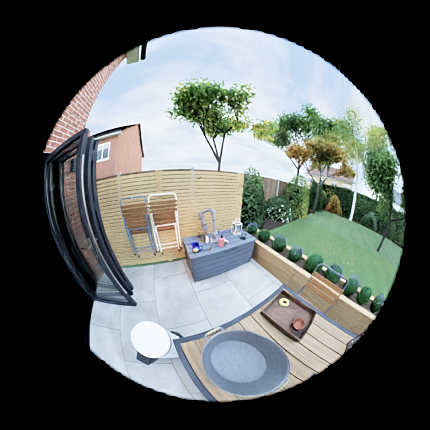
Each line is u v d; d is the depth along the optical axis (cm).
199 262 133.2
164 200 146.2
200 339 29.4
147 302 90.2
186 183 154.7
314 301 75.8
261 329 34.1
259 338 22.4
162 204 146.3
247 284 141.6
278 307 46.3
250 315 45.8
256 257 192.2
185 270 164.9
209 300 114.2
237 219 225.1
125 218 115.5
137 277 125.2
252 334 24.3
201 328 73.4
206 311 97.3
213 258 142.6
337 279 61.2
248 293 125.0
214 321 84.1
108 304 54.4
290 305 45.0
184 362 13.2
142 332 27.3
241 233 192.8
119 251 124.5
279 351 12.5
